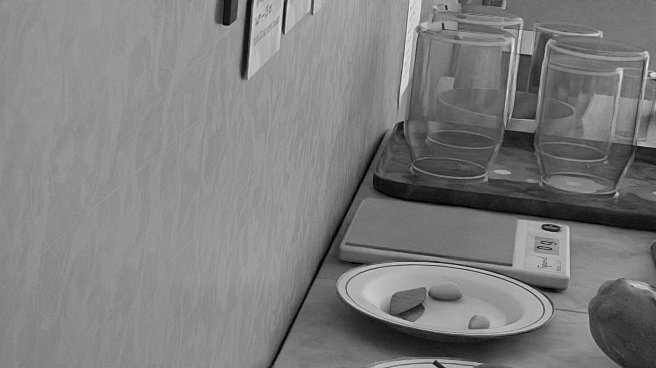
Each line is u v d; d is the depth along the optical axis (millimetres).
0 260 511
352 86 1489
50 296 573
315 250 1361
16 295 532
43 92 534
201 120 804
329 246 1466
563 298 1366
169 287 778
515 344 1248
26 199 530
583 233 1561
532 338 1264
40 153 539
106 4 598
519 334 1214
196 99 785
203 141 816
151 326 748
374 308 1245
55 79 546
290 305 1242
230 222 926
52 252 568
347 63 1424
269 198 1064
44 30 526
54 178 559
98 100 604
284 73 1060
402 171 1715
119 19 620
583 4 3296
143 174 693
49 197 556
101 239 635
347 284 1290
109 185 637
